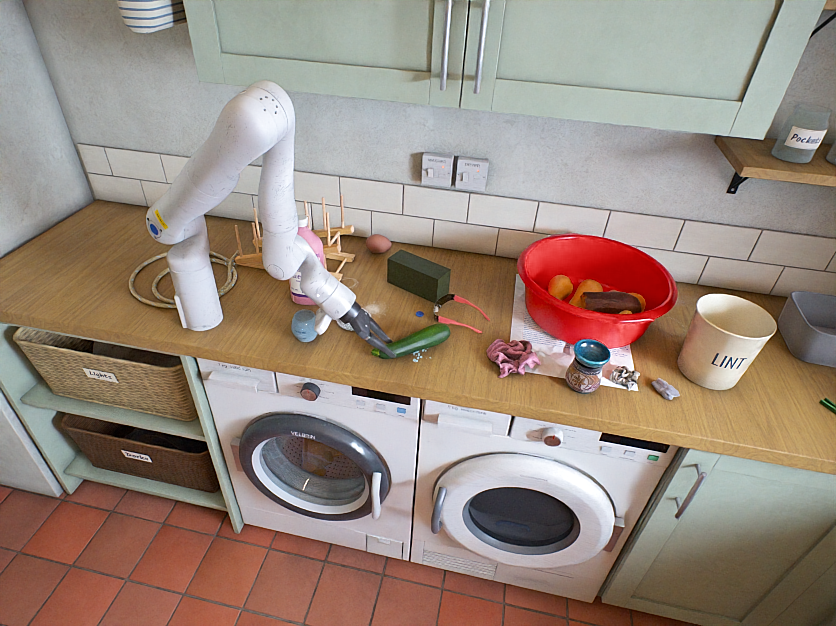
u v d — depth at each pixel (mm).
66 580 1673
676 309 1448
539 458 1294
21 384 1628
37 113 1578
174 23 1152
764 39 928
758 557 1319
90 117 1652
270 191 948
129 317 1326
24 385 1640
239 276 1491
